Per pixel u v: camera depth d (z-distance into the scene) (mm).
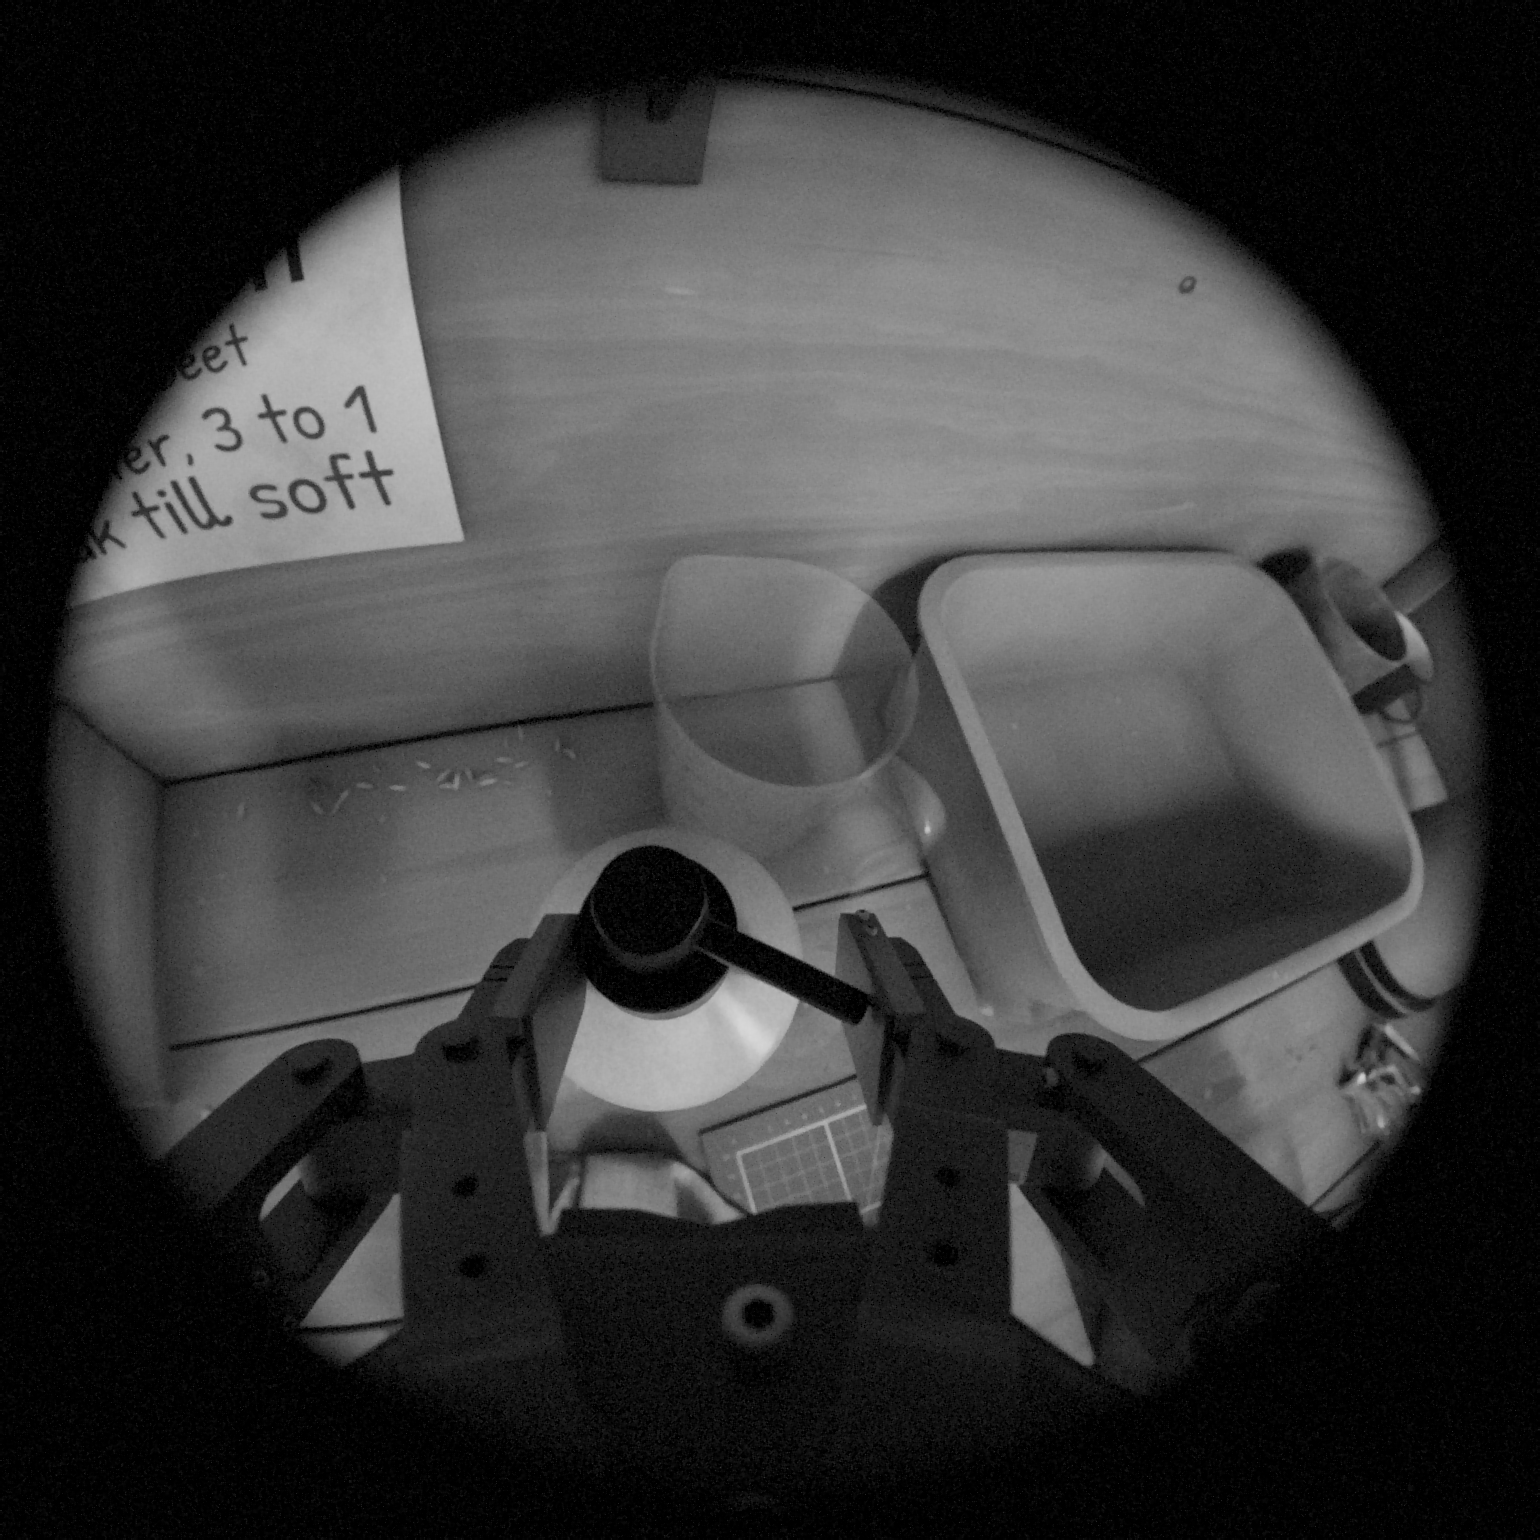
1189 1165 64
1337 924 320
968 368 243
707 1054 134
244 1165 58
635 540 285
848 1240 58
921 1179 59
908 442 274
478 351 186
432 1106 71
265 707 309
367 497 216
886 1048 96
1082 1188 83
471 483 231
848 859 400
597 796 383
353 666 304
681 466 254
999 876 314
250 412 171
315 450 192
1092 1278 73
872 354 227
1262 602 418
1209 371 269
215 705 294
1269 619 419
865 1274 54
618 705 414
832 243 184
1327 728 391
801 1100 335
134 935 273
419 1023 314
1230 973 295
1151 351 252
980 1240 52
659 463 250
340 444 194
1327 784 395
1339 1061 414
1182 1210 61
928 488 305
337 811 347
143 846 297
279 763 358
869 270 196
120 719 274
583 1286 52
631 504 265
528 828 367
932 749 360
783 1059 345
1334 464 363
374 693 329
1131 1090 77
